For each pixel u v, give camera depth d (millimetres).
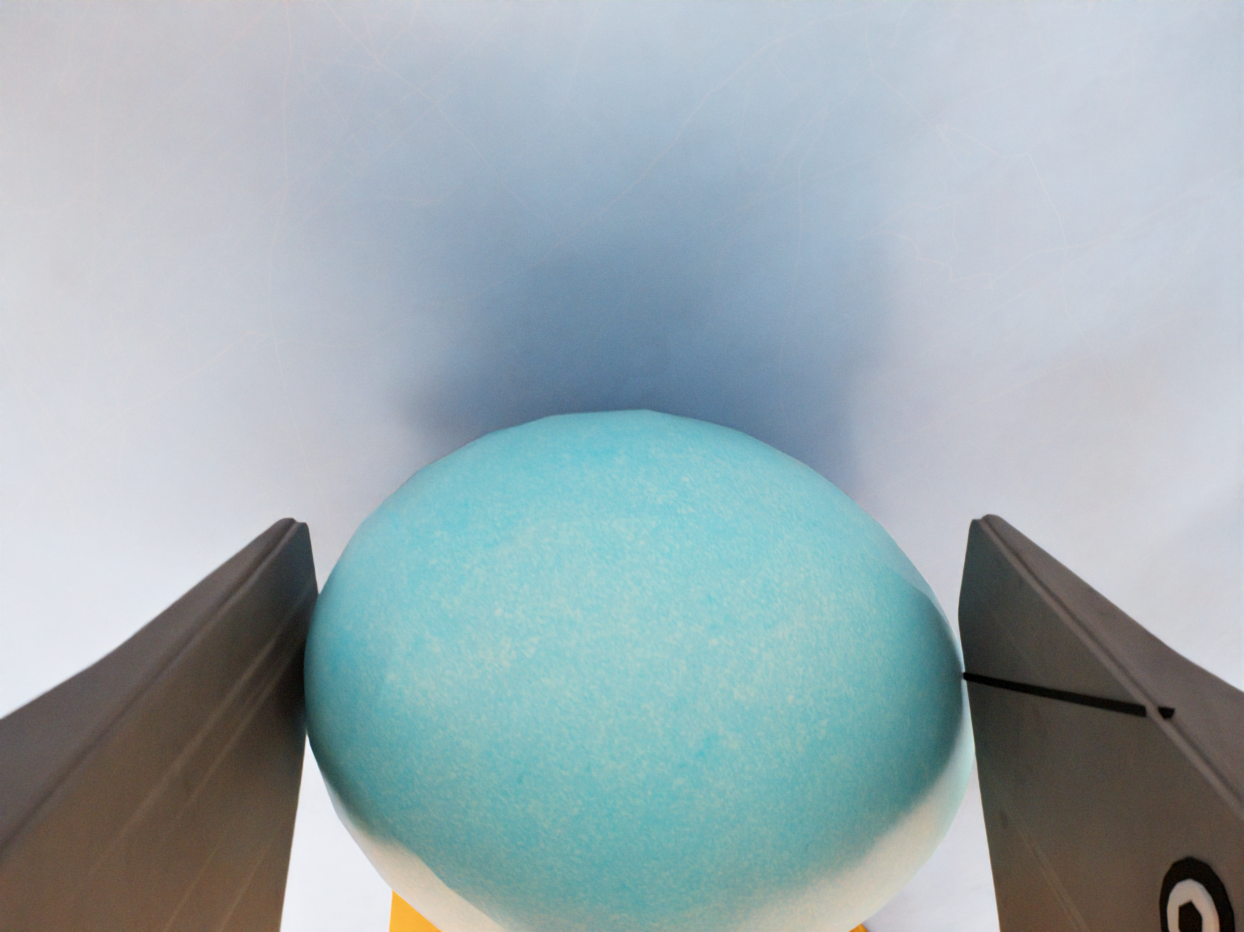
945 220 94
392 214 91
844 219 94
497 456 82
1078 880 67
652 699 68
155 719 63
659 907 69
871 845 77
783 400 110
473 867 70
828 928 80
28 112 80
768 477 83
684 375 107
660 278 98
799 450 115
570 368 105
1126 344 106
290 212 90
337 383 105
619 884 69
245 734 77
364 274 95
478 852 69
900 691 78
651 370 106
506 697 68
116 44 77
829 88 84
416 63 81
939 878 214
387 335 101
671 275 97
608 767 67
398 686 71
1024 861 76
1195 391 111
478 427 110
